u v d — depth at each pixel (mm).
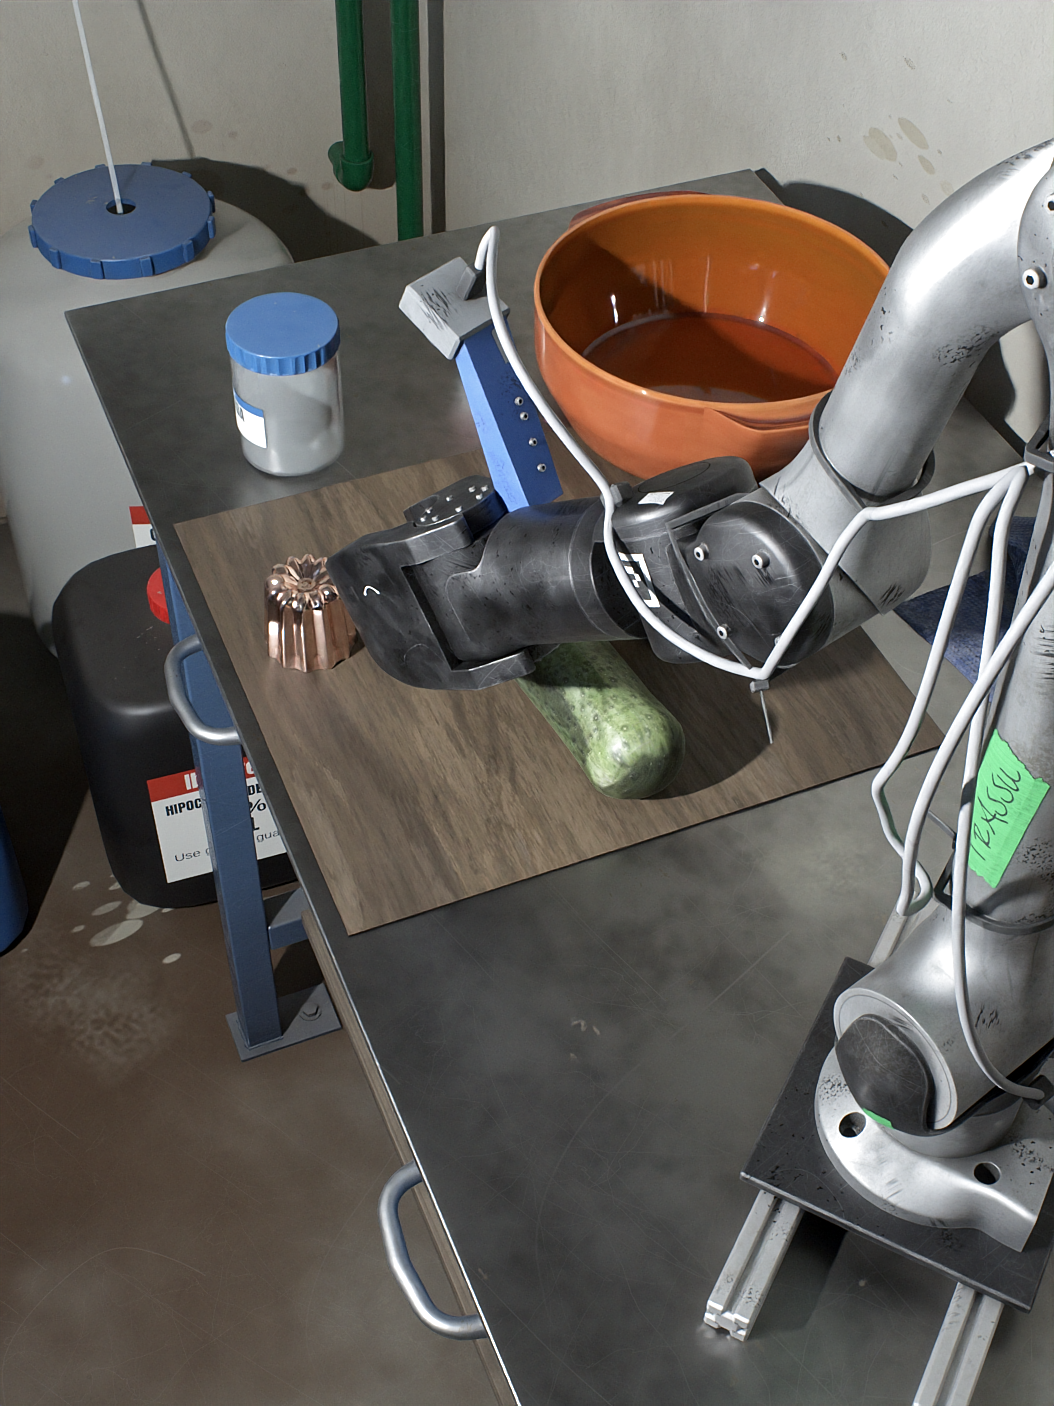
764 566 653
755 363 1230
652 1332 766
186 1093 1832
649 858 941
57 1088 1832
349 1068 1857
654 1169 818
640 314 1258
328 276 1300
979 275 543
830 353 1229
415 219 2139
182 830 1869
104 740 1769
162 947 1954
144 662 1791
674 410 1072
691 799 968
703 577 688
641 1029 869
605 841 946
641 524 718
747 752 992
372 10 2122
